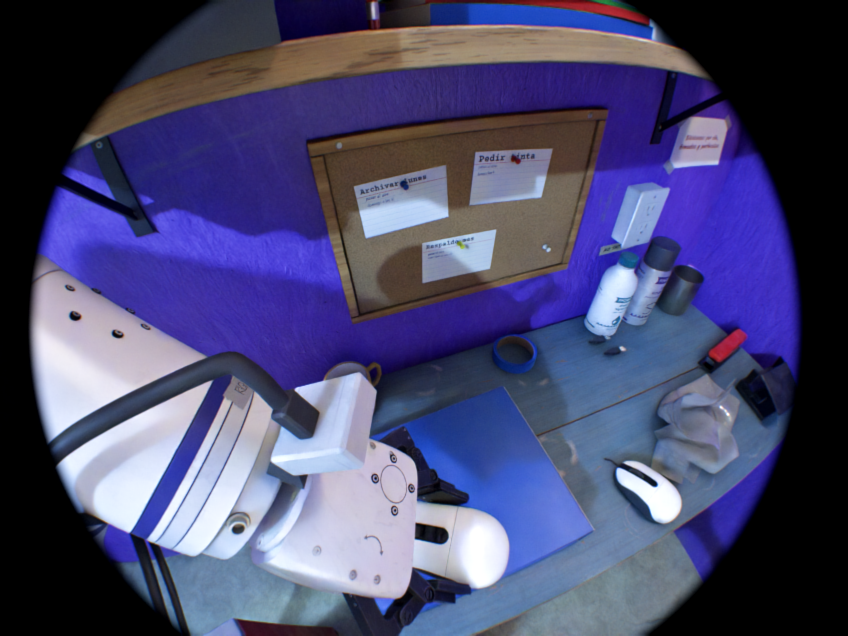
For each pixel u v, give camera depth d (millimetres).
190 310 475
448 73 375
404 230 487
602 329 708
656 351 685
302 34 306
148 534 131
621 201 599
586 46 180
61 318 117
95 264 382
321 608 963
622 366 664
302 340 584
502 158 457
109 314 139
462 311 664
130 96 130
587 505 484
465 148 432
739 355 658
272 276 484
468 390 647
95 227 354
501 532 269
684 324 735
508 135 437
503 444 501
